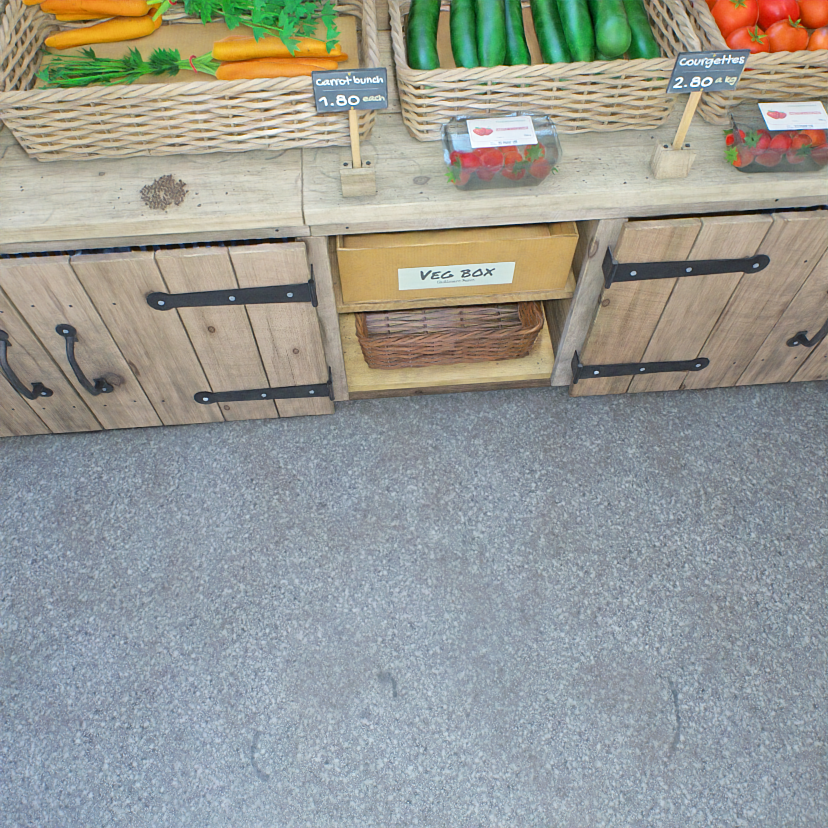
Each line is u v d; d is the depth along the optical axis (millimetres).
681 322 1269
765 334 1319
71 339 1162
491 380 1476
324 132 1014
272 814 1166
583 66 933
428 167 1002
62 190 980
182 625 1317
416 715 1240
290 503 1436
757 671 1276
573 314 1280
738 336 1318
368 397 1550
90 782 1189
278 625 1316
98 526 1412
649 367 1376
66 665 1282
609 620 1320
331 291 1177
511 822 1160
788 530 1407
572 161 1008
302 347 1243
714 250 1117
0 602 1338
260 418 1428
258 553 1384
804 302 1248
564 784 1187
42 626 1316
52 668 1279
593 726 1231
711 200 1004
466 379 1466
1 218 954
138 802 1175
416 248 1159
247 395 1348
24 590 1349
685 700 1252
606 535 1402
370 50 952
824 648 1295
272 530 1408
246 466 1477
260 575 1363
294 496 1443
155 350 1217
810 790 1183
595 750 1213
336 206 965
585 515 1423
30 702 1251
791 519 1418
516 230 1341
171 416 1395
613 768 1199
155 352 1221
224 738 1222
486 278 1233
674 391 1566
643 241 1088
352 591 1348
